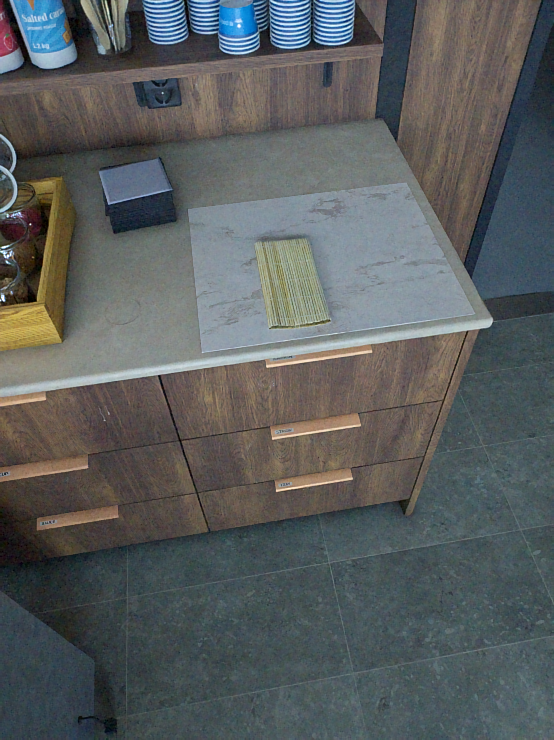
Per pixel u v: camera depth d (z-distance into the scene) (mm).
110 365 1007
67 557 1730
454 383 1231
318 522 1775
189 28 1166
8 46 1035
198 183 1351
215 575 1682
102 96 1359
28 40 1029
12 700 986
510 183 2868
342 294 1100
